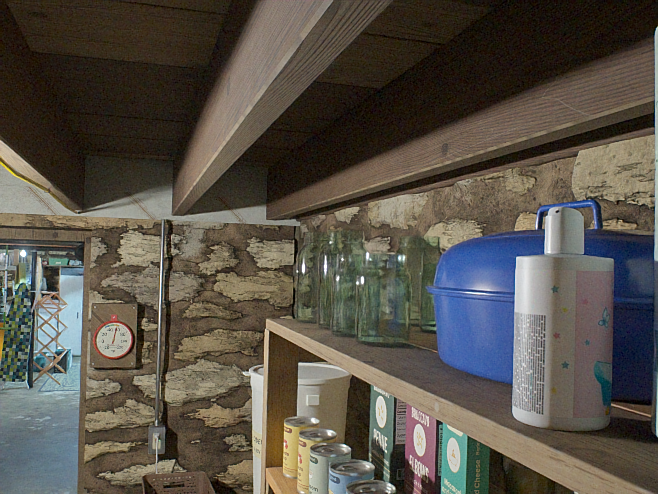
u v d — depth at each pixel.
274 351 1.257
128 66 1.444
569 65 0.865
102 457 2.733
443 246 1.524
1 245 8.828
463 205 1.463
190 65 1.429
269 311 2.954
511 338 0.593
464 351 0.658
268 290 2.937
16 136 1.217
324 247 2.491
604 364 0.441
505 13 1.026
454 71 1.192
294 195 2.406
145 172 2.788
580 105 0.841
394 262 1.858
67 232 2.984
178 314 2.839
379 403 1.225
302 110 1.830
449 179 1.505
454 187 1.511
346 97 1.669
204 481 2.693
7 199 2.621
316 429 1.159
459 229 1.439
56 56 1.379
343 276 2.266
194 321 2.855
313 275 2.713
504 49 1.026
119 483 2.732
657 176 0.417
